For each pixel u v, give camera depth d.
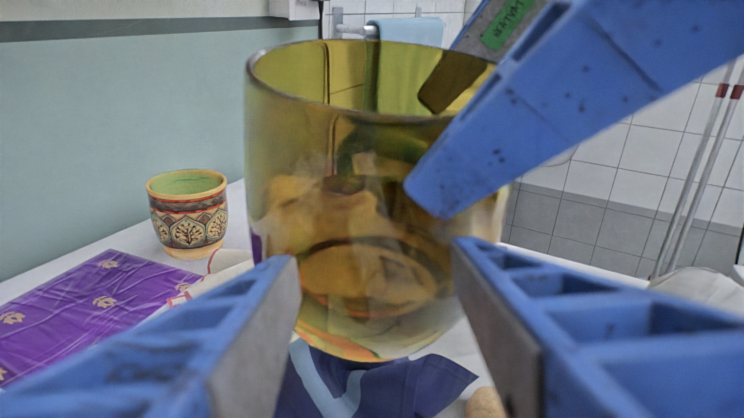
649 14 0.063
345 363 0.392
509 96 0.077
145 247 0.582
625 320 0.058
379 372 0.354
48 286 0.498
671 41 0.064
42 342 0.422
